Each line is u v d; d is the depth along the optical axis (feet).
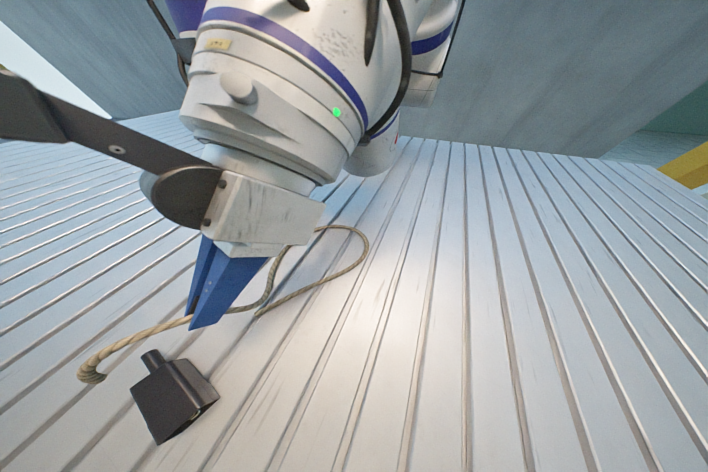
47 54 7.083
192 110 0.268
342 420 0.512
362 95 0.332
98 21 5.777
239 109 0.241
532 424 0.520
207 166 0.291
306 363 0.602
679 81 4.341
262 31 0.236
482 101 5.477
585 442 0.509
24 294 0.739
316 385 0.565
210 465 0.471
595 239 1.072
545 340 0.677
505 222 1.153
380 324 0.729
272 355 0.620
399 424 0.511
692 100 9.806
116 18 5.609
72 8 5.625
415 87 1.467
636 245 1.050
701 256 1.009
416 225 1.103
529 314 0.744
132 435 0.479
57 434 0.476
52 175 1.360
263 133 0.276
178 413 0.458
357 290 0.829
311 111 0.289
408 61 0.312
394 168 1.640
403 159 1.776
